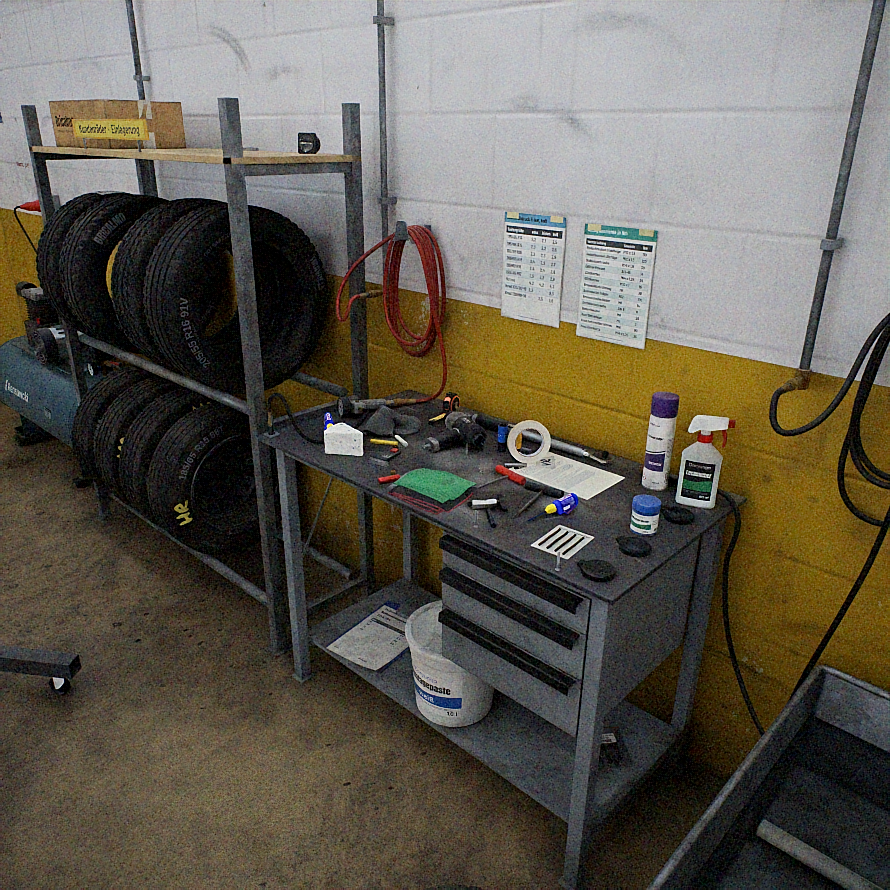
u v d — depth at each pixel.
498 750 2.038
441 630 2.115
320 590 3.022
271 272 2.796
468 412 2.397
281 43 2.580
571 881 1.829
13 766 2.174
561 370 2.150
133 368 3.347
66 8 3.548
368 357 2.730
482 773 2.169
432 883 1.850
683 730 2.110
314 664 2.603
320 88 2.509
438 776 2.157
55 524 3.502
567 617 1.592
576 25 1.828
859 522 1.696
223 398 2.500
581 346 2.080
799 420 1.725
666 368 1.920
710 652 2.069
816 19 1.482
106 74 3.463
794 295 1.656
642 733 2.102
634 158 1.822
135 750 2.235
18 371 4.024
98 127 2.479
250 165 2.066
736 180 1.672
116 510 3.637
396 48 2.236
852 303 1.580
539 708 1.735
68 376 3.744
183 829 1.985
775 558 1.860
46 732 2.298
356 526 3.089
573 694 1.645
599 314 2.006
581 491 1.875
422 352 2.421
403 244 2.372
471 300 2.311
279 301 2.775
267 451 2.374
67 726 2.322
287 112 2.659
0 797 2.073
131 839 1.955
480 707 2.113
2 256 5.028
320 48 2.456
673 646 1.976
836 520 1.730
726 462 1.878
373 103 2.363
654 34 1.706
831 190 1.548
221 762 2.196
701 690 2.126
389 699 2.447
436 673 2.035
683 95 1.700
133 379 3.255
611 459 2.018
